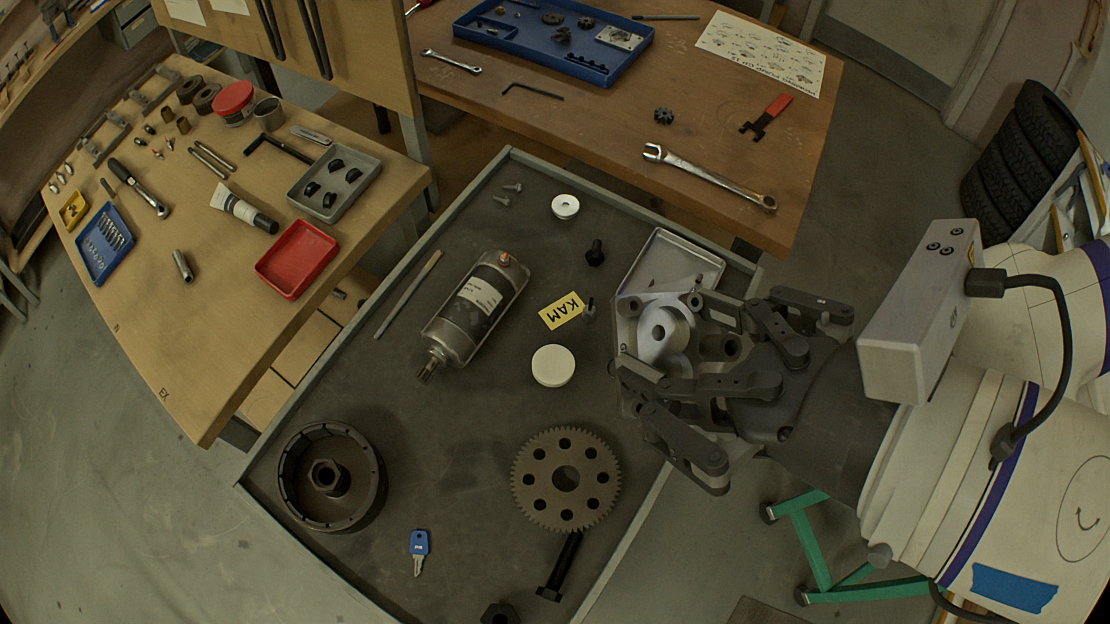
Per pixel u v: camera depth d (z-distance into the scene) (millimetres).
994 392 149
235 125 796
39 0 1151
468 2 997
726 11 1018
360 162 745
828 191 1955
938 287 143
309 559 486
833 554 1238
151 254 659
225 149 773
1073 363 192
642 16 965
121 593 1033
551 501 535
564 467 566
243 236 677
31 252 1493
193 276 640
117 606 999
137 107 865
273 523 503
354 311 1159
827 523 1290
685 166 745
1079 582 67
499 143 1395
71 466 1234
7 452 1170
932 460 153
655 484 547
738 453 232
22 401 1320
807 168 767
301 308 622
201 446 528
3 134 1326
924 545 149
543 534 530
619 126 794
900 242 1836
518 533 530
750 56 923
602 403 611
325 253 660
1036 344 210
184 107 846
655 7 1003
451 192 1303
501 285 627
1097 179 905
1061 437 112
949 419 155
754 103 844
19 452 1193
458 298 613
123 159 777
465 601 487
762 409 241
